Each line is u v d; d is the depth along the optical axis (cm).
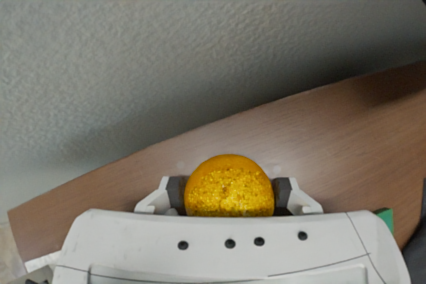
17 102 10.6
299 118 18.7
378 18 16.0
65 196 19.3
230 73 22.0
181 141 19.1
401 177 17.8
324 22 15.9
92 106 17.2
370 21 16.6
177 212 18.6
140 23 10.4
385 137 18.2
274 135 18.7
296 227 11.0
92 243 9.9
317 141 18.5
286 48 19.7
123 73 14.7
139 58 13.8
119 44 11.4
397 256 8.0
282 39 17.7
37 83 10.4
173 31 12.4
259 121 18.9
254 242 10.3
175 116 29.4
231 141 18.9
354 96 18.6
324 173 18.3
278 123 18.8
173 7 10.2
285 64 23.8
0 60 6.7
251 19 13.6
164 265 9.3
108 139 27.3
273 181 18.5
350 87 18.7
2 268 84.7
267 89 31.4
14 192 29.3
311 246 9.9
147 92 19.4
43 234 19.2
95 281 8.3
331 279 8.4
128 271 9.0
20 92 10.0
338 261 9.0
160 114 26.5
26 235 19.3
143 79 16.9
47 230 19.2
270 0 11.8
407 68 18.5
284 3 12.4
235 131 18.9
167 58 15.3
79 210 19.1
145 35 11.7
